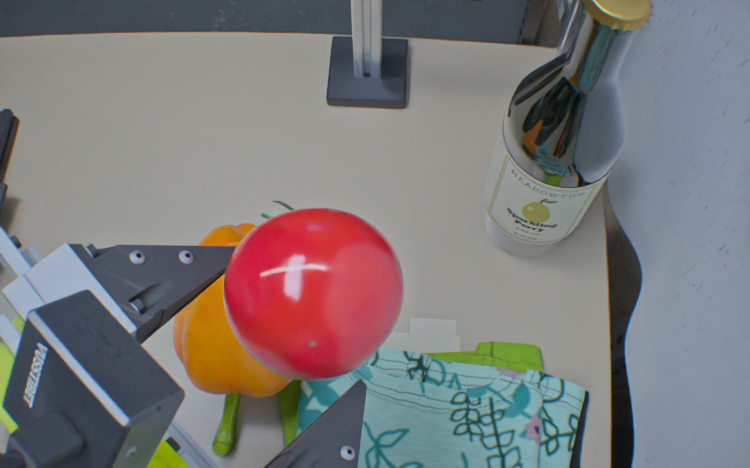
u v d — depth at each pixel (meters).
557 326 0.513
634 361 0.484
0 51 0.608
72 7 1.753
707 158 0.399
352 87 0.569
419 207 0.546
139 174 0.560
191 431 0.491
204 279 0.295
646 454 0.452
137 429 0.176
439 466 0.457
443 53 0.593
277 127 0.572
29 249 0.276
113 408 0.172
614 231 0.954
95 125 0.577
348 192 0.551
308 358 0.277
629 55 0.538
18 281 0.255
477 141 0.565
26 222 0.548
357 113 0.575
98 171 0.562
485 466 0.454
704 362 0.374
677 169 0.436
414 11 1.717
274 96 0.582
